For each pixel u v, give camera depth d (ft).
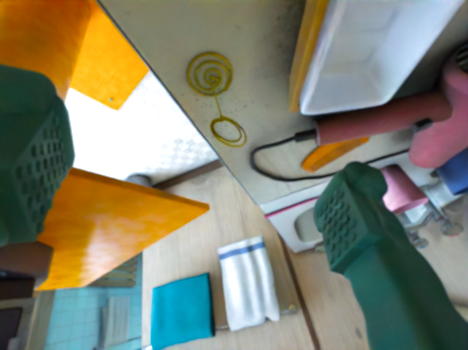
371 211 0.233
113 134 3.733
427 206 1.909
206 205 1.083
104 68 2.767
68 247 1.087
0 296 0.810
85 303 6.329
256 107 0.729
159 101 3.394
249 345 3.249
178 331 3.318
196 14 0.469
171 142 4.211
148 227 1.101
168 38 0.495
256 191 1.276
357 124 0.759
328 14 0.403
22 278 0.882
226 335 3.405
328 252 0.254
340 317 3.041
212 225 4.324
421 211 2.357
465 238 1.955
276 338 3.177
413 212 2.520
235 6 0.472
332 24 0.397
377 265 0.193
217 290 3.747
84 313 6.206
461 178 1.237
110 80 2.911
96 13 2.292
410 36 0.497
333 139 0.794
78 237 1.016
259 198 1.372
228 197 4.484
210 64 0.569
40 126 0.168
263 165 1.050
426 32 0.471
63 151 0.218
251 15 0.494
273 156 1.003
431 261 2.644
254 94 0.682
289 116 0.802
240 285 3.323
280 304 3.348
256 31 0.525
